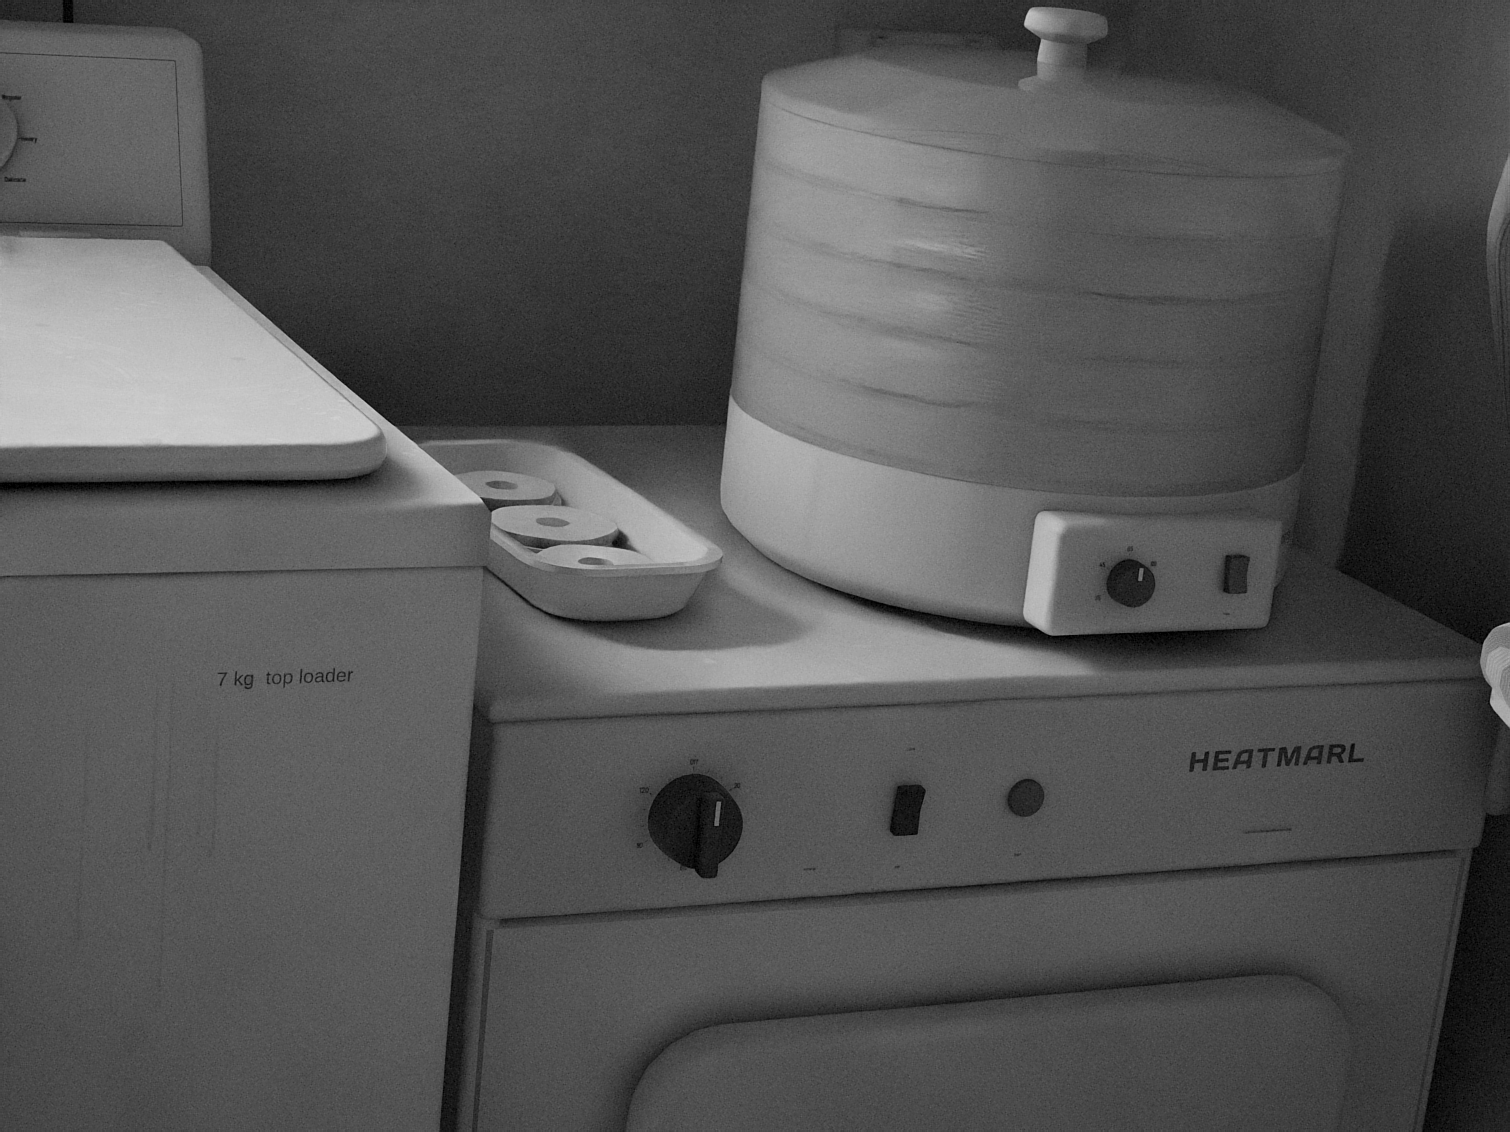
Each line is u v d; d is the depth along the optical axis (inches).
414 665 54.17
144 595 51.78
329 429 54.16
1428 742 66.84
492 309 82.09
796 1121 61.50
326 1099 55.96
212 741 53.04
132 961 53.62
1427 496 75.19
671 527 65.53
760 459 66.87
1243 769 64.99
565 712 58.33
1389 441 76.57
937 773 61.87
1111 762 63.54
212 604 52.32
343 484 53.88
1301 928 67.21
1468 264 73.53
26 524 50.59
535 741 57.98
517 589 63.74
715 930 61.10
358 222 79.88
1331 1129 67.38
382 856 55.00
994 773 62.43
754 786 60.22
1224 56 83.02
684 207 83.48
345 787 54.31
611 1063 61.02
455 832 55.45
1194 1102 65.56
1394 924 68.27
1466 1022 74.13
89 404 54.11
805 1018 61.92
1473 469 73.52
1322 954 67.67
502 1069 60.04
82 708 51.91
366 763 54.34
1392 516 76.52
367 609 53.50
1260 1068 66.03
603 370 83.91
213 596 52.28
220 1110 55.16
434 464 55.85
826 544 65.38
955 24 85.18
